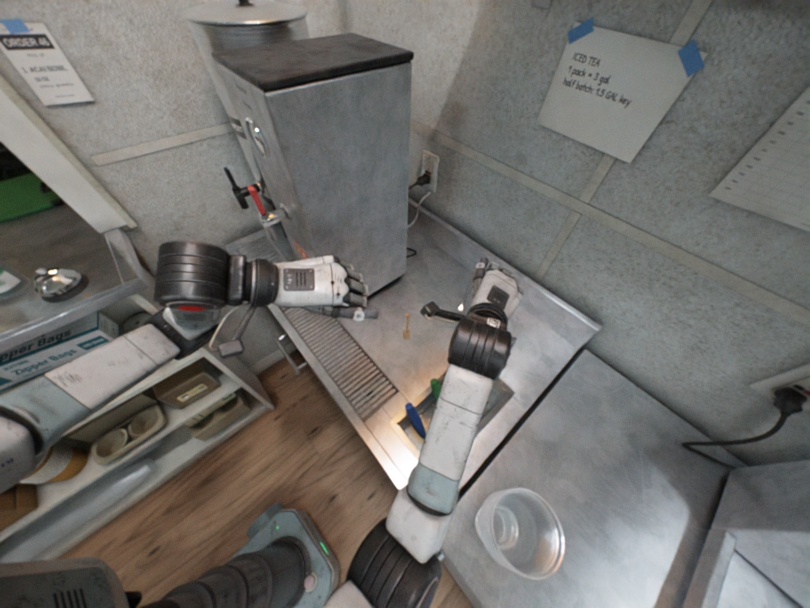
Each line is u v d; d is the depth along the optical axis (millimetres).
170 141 737
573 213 622
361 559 346
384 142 542
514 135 634
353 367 719
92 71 591
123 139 681
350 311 409
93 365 413
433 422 365
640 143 474
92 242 727
